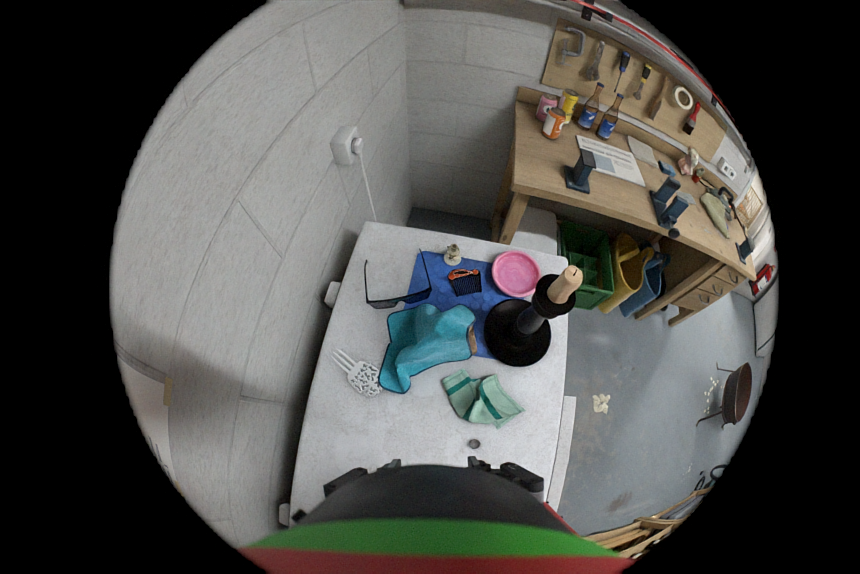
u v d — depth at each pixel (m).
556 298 0.433
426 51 0.897
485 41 0.817
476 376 0.624
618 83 0.799
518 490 0.075
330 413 0.573
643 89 0.766
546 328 0.664
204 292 0.332
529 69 0.894
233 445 0.398
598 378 1.453
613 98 0.876
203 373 0.333
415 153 1.439
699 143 0.836
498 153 1.344
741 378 1.168
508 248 0.760
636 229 1.573
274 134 0.411
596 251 1.642
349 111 0.670
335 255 0.826
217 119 0.259
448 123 1.232
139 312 0.189
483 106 1.113
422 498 0.055
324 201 0.683
